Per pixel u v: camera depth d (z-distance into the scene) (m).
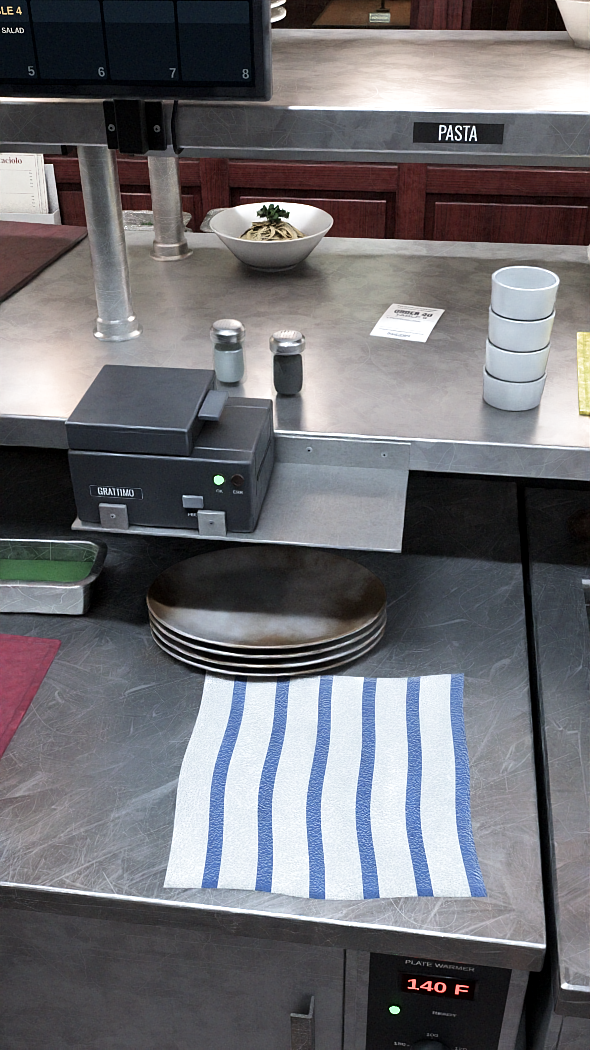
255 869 0.985
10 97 1.124
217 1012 1.184
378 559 1.397
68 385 1.339
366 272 1.657
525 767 1.088
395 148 1.173
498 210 3.145
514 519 1.472
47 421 1.270
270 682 1.199
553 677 1.201
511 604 1.313
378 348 1.419
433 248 1.745
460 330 1.465
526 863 0.988
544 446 1.195
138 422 1.076
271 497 1.187
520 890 0.964
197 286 1.617
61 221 3.363
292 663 1.182
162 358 1.402
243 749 1.113
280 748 1.114
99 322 1.447
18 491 1.552
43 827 1.032
